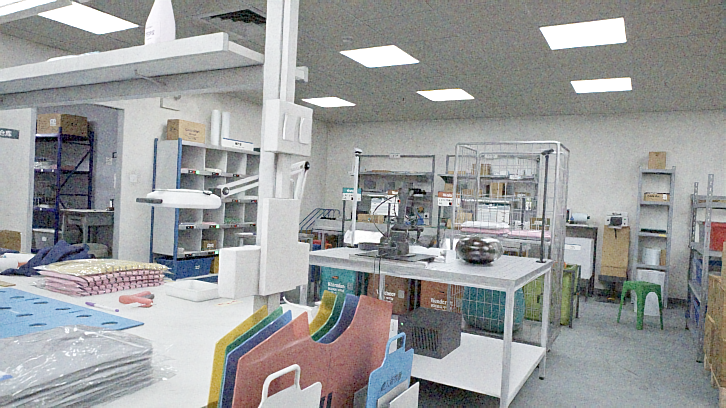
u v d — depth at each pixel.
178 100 6.363
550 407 3.000
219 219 6.586
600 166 7.042
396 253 2.893
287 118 0.949
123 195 5.764
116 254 5.756
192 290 1.609
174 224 5.886
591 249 6.459
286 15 0.984
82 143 7.380
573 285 4.976
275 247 0.980
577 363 3.872
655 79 5.071
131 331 1.256
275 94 0.988
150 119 6.022
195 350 1.134
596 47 4.155
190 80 1.110
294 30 0.995
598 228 7.048
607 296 6.829
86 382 0.815
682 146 6.556
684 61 4.418
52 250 1.904
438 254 3.472
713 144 6.389
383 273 2.866
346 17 3.750
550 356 4.017
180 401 0.860
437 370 2.887
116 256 5.756
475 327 3.916
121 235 5.769
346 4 3.496
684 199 6.540
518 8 3.412
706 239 4.036
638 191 6.401
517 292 3.957
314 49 4.623
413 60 4.808
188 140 6.150
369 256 2.881
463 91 6.053
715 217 6.372
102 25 4.222
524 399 3.103
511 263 3.163
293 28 0.992
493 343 3.500
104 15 3.967
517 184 7.614
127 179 5.798
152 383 0.932
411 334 3.185
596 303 6.350
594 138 7.084
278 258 0.989
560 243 3.979
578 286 5.454
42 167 7.332
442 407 2.921
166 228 5.976
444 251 3.288
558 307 4.094
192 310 1.503
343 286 5.457
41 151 8.331
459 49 4.399
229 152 7.014
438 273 2.686
